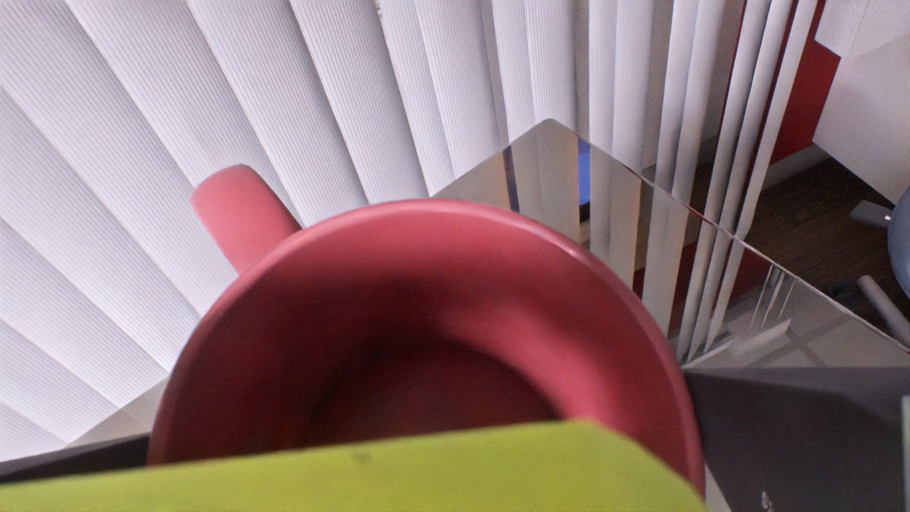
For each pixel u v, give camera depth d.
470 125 0.845
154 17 0.602
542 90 0.846
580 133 1.351
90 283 0.754
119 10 0.577
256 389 0.132
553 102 0.877
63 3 0.576
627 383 0.120
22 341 0.796
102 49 0.586
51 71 0.590
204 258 0.813
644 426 0.116
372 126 0.779
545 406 0.192
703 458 0.097
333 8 0.660
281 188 0.817
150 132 0.689
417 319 0.170
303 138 0.754
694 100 0.993
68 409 0.887
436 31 0.719
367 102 0.756
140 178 0.701
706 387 0.095
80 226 0.711
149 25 0.602
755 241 1.457
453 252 0.127
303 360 0.150
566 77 0.876
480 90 0.830
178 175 0.737
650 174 1.551
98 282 0.759
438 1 0.699
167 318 0.856
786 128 1.403
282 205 0.125
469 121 0.840
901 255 0.851
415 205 0.110
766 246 1.445
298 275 0.116
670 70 0.921
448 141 0.834
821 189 1.514
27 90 0.584
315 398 0.177
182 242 0.778
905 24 1.032
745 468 0.083
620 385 0.124
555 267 0.116
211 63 0.669
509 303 0.145
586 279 0.111
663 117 0.986
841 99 1.347
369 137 0.784
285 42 0.681
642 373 0.111
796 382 0.071
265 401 0.140
